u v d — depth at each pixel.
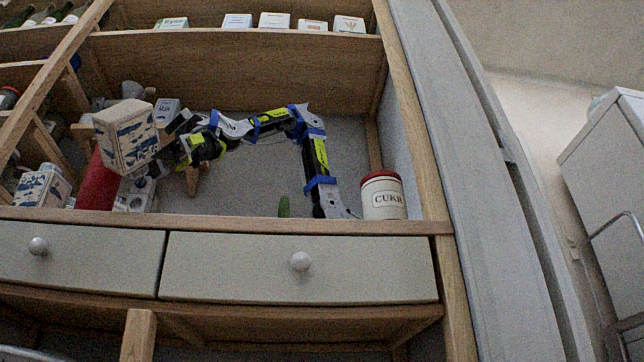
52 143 0.900
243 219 0.624
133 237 0.585
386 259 0.607
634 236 1.345
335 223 0.636
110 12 1.364
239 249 0.594
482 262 0.535
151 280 0.545
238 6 1.271
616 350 1.369
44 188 0.650
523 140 2.115
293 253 0.599
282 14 1.209
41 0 1.258
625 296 1.361
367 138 1.282
